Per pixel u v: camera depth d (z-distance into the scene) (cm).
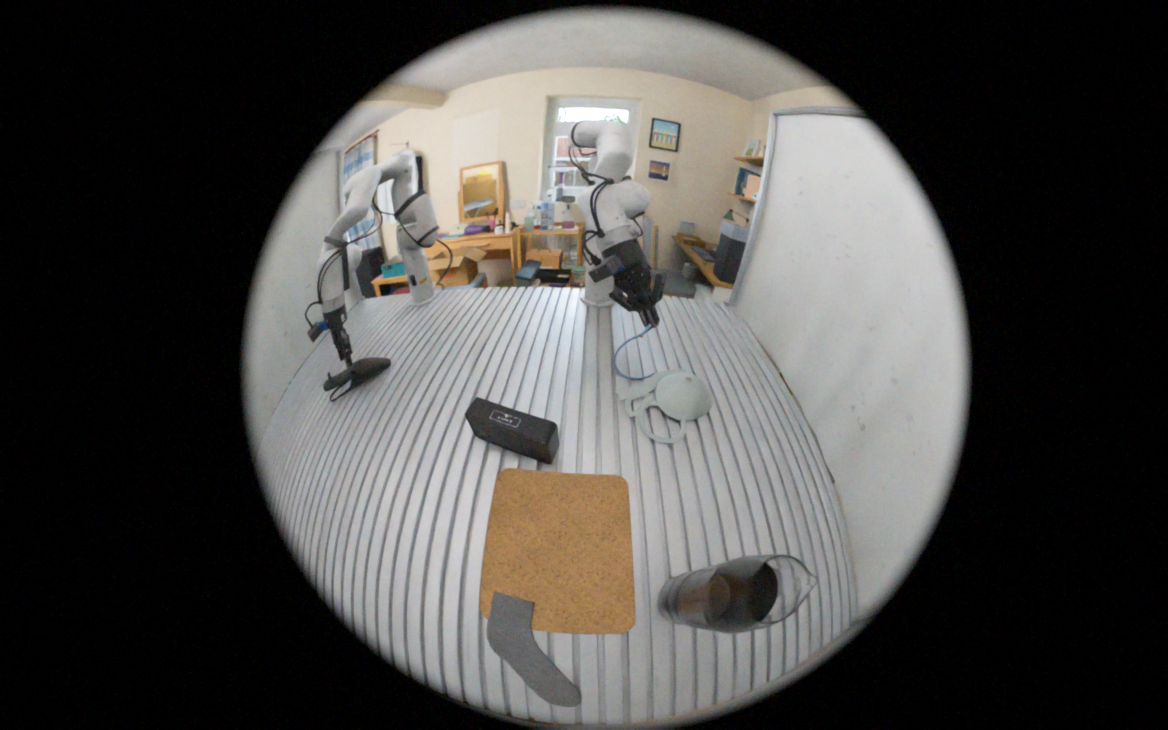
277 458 20.9
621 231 42.5
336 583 12.0
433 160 144.2
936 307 13.2
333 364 52.2
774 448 47.5
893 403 26.1
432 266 141.8
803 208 47.9
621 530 34.8
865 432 33.1
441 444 42.9
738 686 10.2
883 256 25.6
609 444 46.9
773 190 59.3
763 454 46.4
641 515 38.2
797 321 60.0
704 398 53.3
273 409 29.2
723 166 159.1
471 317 75.8
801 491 39.1
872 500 26.0
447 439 43.1
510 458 42.5
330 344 59.5
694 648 19.6
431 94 77.9
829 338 47.2
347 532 22.1
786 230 58.6
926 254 12.7
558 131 153.7
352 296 78.6
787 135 41.1
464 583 25.3
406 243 63.1
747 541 32.8
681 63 73.9
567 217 167.2
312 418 36.1
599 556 31.4
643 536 35.4
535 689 12.2
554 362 62.4
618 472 44.0
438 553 27.0
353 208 31.3
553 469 42.1
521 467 42.8
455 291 88.4
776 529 33.7
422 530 29.1
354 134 66.6
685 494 40.1
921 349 18.6
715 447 47.6
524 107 124.0
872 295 31.5
